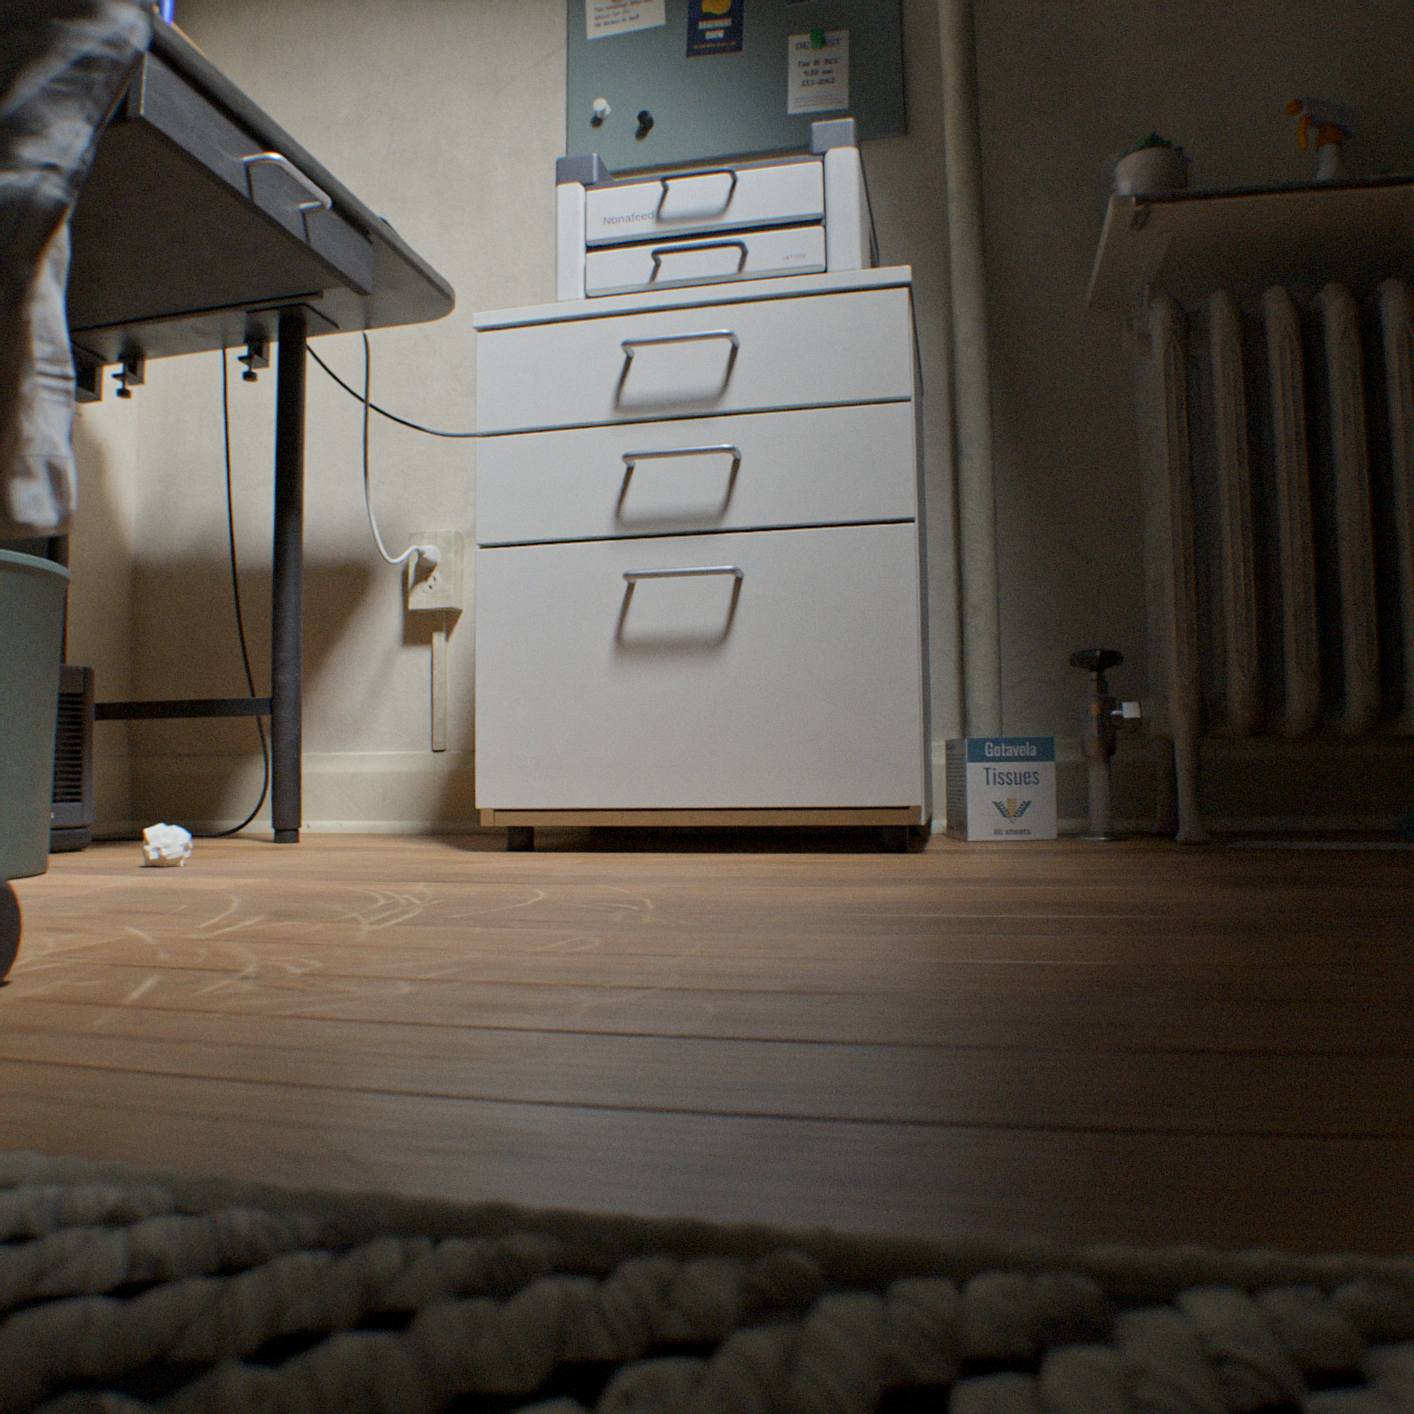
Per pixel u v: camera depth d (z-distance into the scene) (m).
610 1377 0.177
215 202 1.074
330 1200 0.222
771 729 1.212
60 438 0.420
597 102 1.701
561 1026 0.402
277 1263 0.190
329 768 1.769
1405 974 0.458
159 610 1.875
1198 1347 0.160
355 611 1.791
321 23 1.857
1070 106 1.574
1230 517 1.252
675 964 0.529
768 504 1.222
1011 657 1.564
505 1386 0.159
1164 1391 0.149
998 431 1.580
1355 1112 0.280
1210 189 1.196
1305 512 1.235
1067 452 1.558
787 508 1.217
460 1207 0.220
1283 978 0.460
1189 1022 0.388
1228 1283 0.181
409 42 1.817
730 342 1.225
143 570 1.885
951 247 1.531
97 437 1.808
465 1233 0.212
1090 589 1.544
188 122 0.968
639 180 1.289
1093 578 1.543
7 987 0.470
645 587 1.249
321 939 0.617
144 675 1.876
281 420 1.502
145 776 1.842
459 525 1.757
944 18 1.538
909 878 0.924
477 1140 0.275
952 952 0.551
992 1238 0.212
